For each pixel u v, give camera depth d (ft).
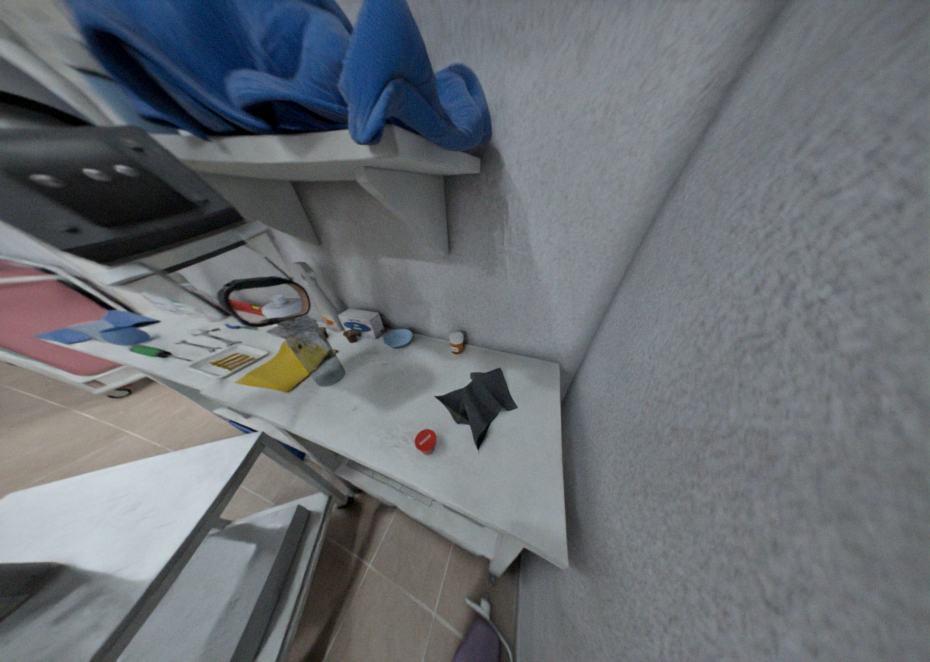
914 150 0.439
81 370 5.346
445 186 1.398
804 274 0.493
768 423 0.484
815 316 0.460
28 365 4.911
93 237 0.641
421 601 2.714
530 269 1.510
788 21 0.778
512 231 1.407
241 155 0.833
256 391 1.775
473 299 1.843
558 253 1.385
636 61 0.923
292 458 2.381
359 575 2.907
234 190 1.552
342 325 2.476
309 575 2.496
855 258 0.443
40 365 5.871
